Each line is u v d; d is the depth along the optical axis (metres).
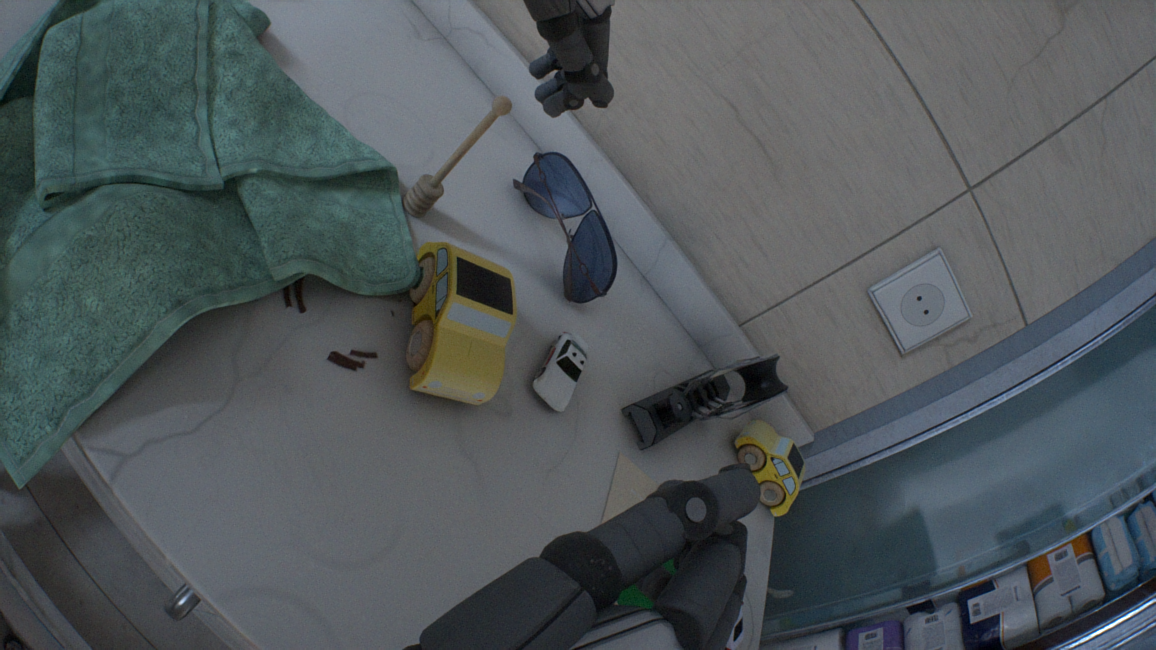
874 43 0.380
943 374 0.493
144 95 0.195
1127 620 0.564
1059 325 0.410
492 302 0.283
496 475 0.289
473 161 0.429
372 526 0.219
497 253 0.392
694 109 0.472
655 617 0.088
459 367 0.267
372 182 0.323
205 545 0.159
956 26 0.340
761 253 0.515
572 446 0.347
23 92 0.144
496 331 0.286
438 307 0.269
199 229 0.198
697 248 0.539
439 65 0.468
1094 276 0.370
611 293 0.489
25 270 0.129
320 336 0.249
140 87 0.192
